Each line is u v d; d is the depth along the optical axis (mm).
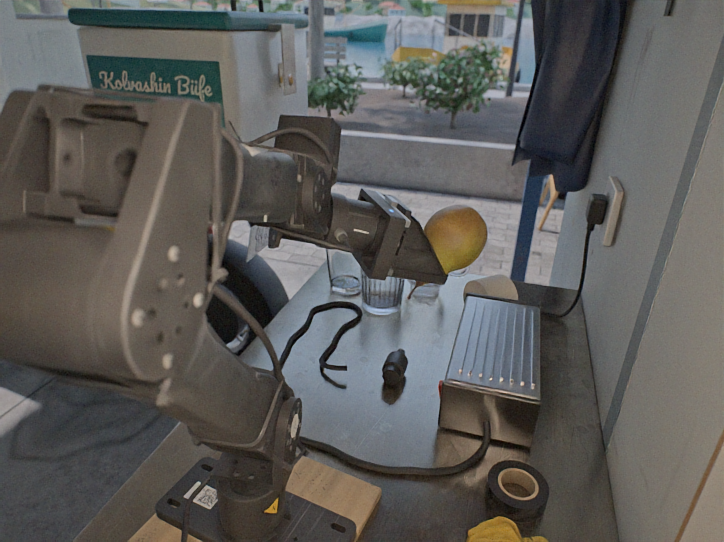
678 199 482
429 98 4544
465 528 501
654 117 626
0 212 226
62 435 1561
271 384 407
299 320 838
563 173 1117
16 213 234
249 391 364
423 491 539
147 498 524
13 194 231
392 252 531
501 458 583
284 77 1282
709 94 444
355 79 4550
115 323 187
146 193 199
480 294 787
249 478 446
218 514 478
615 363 627
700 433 361
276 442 428
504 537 474
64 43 4916
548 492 519
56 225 214
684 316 426
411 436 610
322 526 476
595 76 977
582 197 1147
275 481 434
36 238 203
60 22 4841
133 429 1590
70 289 190
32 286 192
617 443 564
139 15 1127
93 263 193
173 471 555
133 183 202
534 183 2156
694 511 331
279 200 381
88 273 191
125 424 1608
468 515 515
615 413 584
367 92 6665
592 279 868
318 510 491
